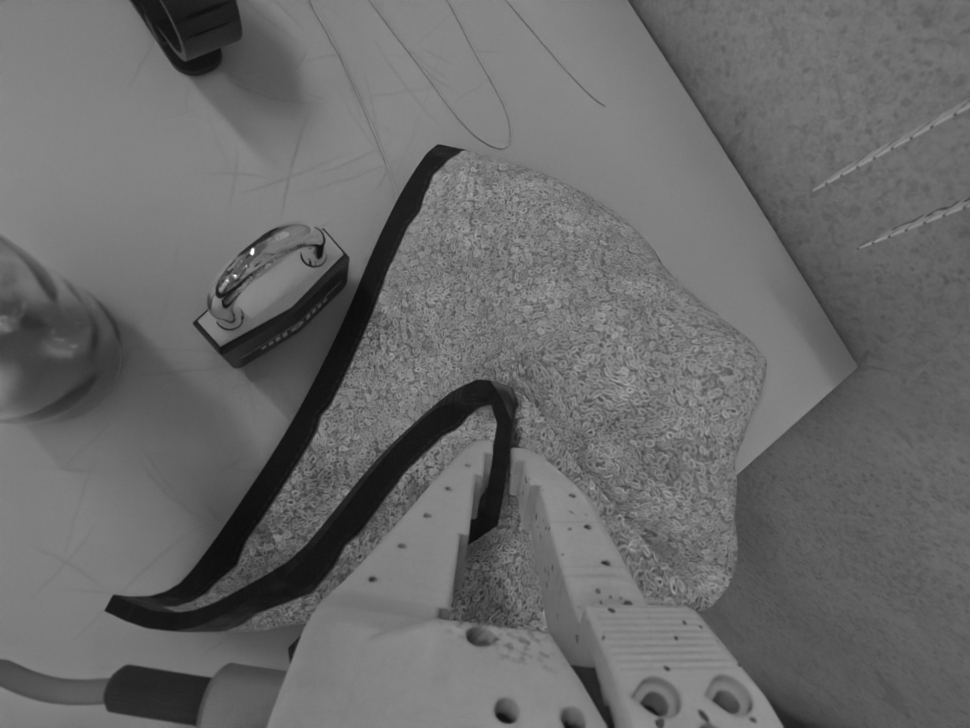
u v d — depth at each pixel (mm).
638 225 213
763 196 229
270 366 170
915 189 180
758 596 407
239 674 79
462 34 206
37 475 149
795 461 298
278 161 180
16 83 163
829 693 394
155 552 154
